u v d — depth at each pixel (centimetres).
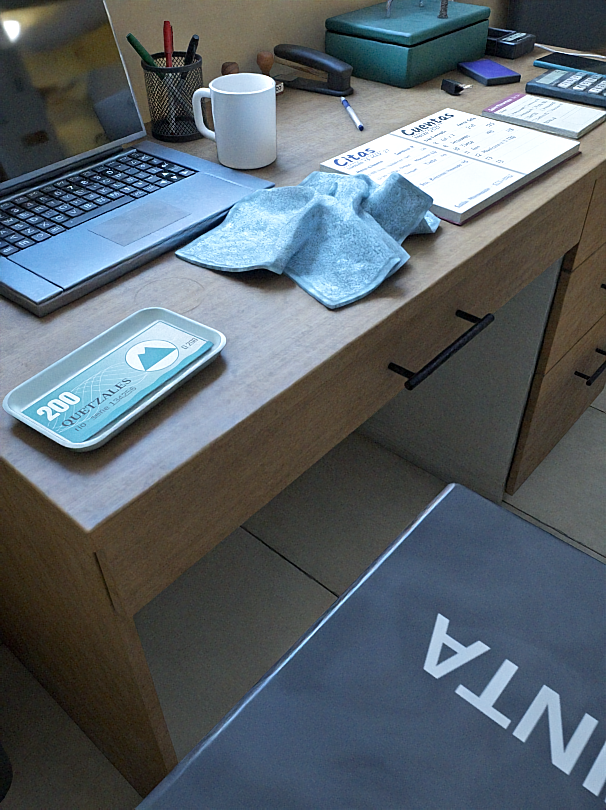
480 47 125.4
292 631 122.0
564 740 14.4
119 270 69.2
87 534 45.6
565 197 85.8
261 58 107.4
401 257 69.3
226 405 54.7
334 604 17.1
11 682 115.5
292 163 91.3
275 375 57.5
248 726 14.7
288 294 67.0
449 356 72.3
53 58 81.3
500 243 76.5
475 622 16.5
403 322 66.8
